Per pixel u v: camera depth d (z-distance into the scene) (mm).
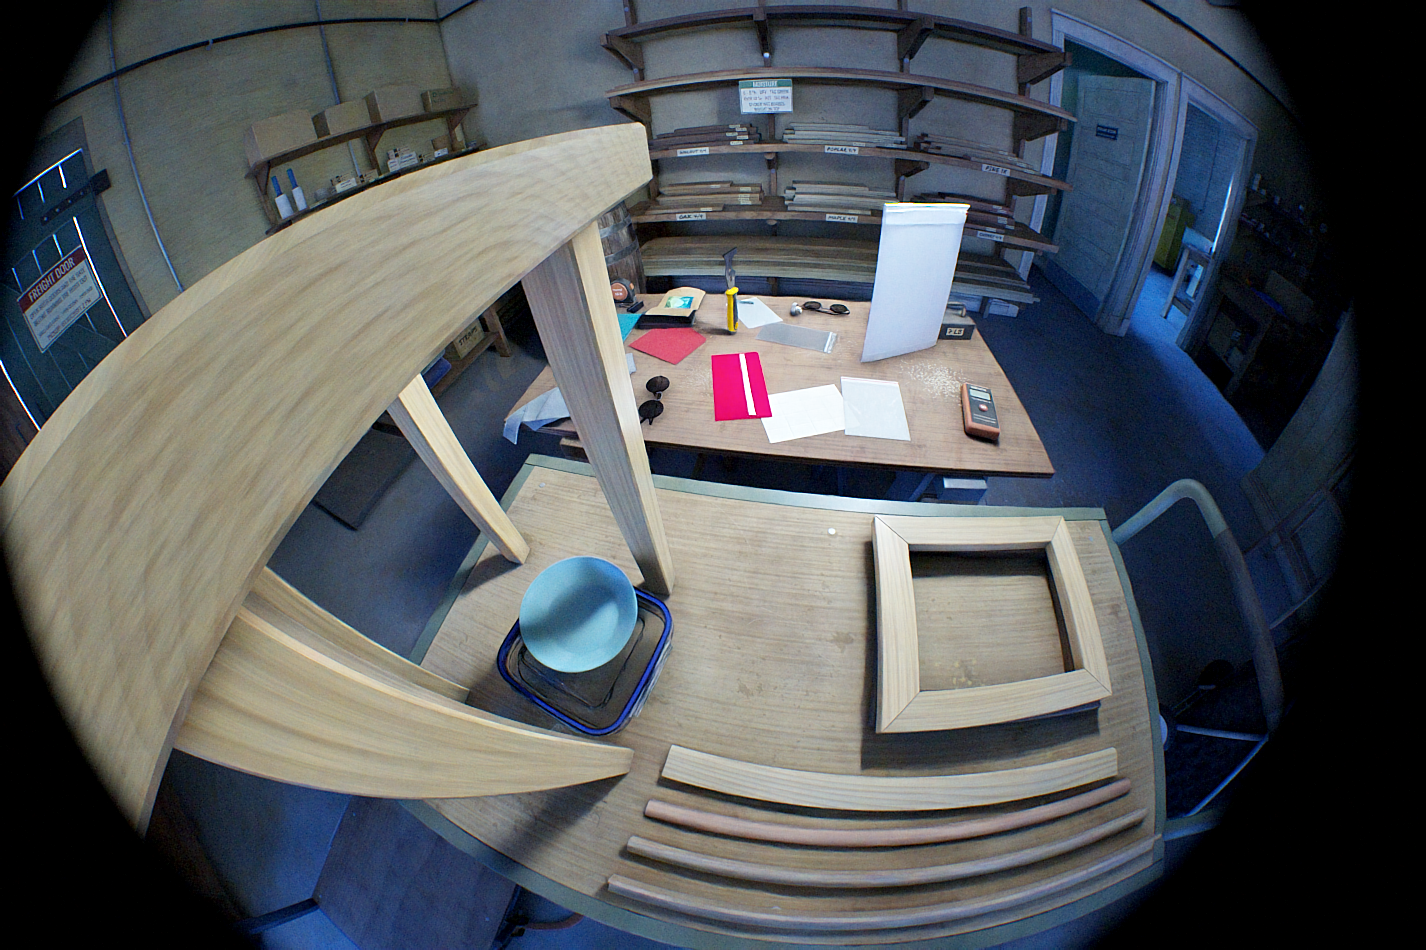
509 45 1940
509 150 81
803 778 243
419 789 65
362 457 1781
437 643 385
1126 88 999
